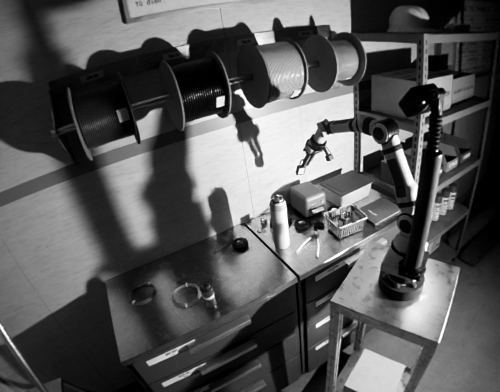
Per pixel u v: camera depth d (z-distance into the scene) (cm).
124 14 97.0
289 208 166.9
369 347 183.0
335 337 115.2
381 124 85.8
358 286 109.6
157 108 118.1
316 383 168.6
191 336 106.8
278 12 124.8
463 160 182.5
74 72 97.6
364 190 171.4
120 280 134.4
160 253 145.0
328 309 144.8
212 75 96.8
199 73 95.3
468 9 184.8
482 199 283.1
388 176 171.9
